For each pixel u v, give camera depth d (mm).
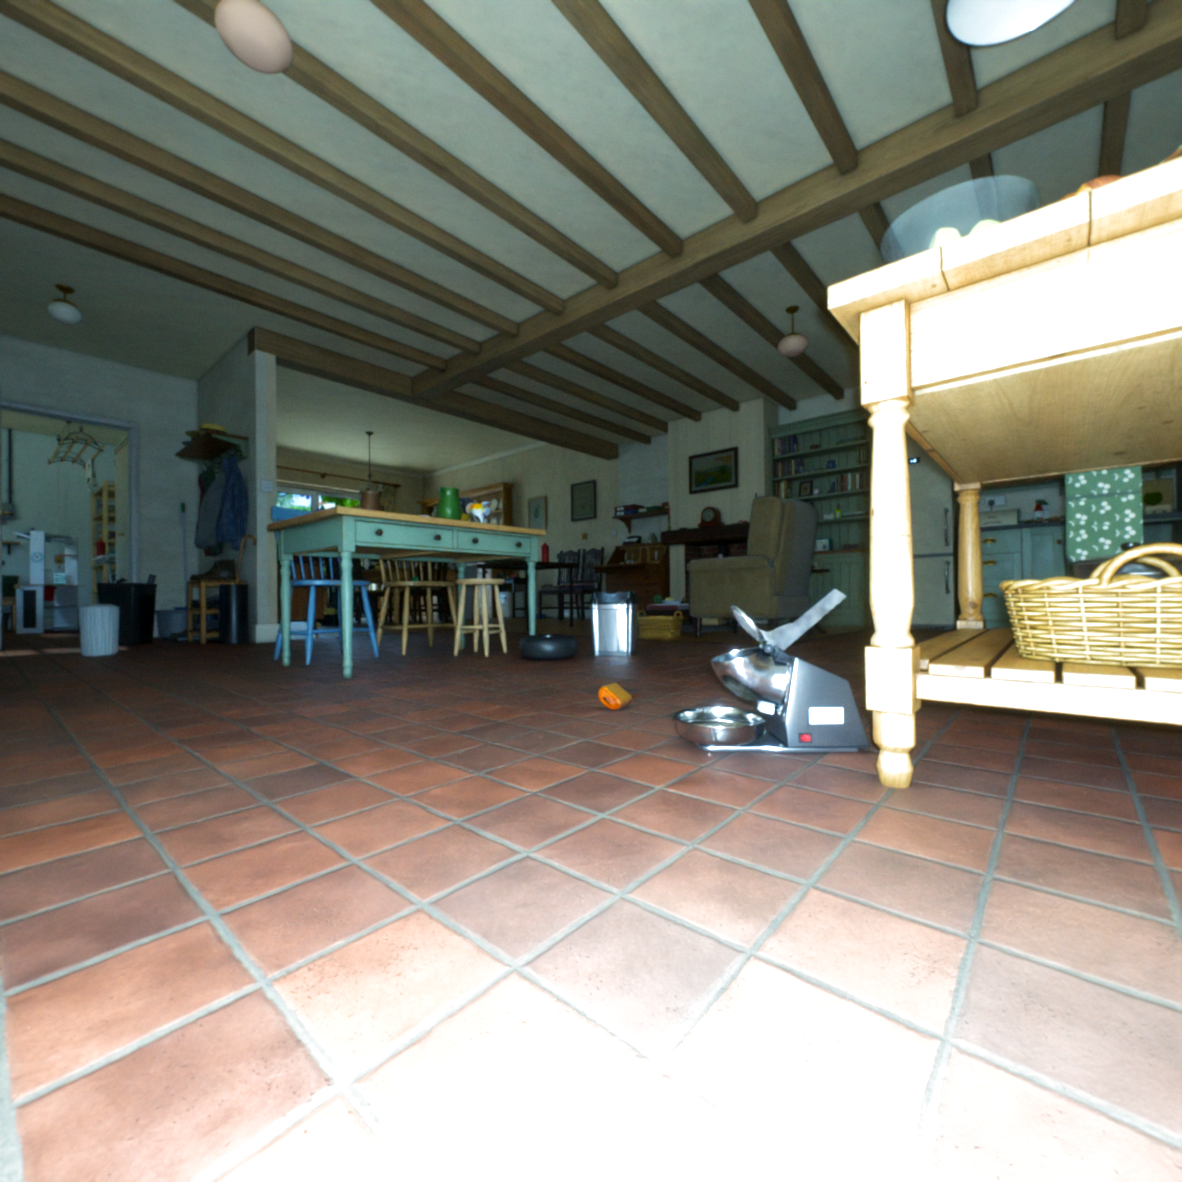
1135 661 846
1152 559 1034
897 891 629
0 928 578
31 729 1489
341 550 2390
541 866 697
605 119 2585
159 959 525
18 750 1278
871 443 5621
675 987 479
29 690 2156
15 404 4607
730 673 1210
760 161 2847
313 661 3048
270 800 939
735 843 755
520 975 497
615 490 8186
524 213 3149
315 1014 453
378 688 2100
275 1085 387
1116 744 1215
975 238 833
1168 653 825
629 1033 429
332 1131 353
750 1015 446
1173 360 857
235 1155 339
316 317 4266
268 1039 428
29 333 4566
